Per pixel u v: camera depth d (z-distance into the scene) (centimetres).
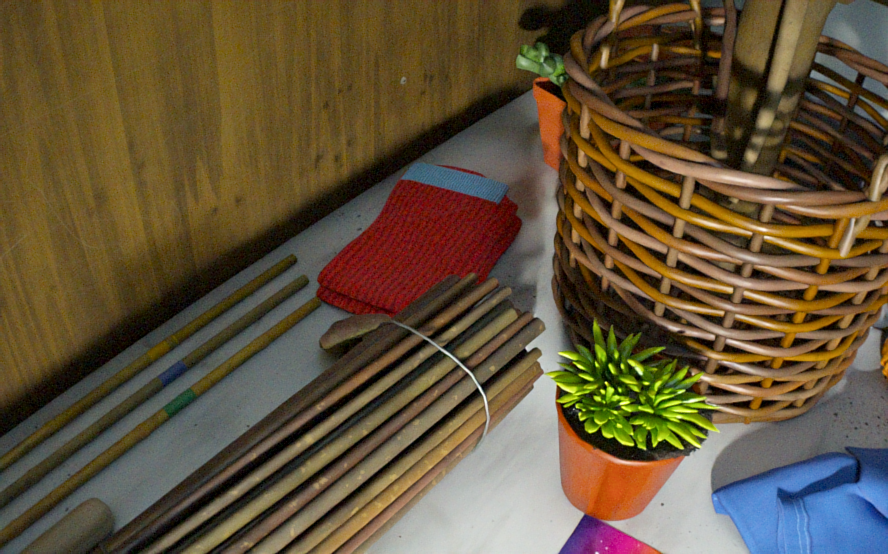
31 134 42.2
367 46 64.0
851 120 57.3
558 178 75.8
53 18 40.0
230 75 53.4
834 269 62.5
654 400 43.3
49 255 47.0
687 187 42.1
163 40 47.3
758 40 52.0
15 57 39.0
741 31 53.3
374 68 66.0
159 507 36.5
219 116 54.3
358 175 71.0
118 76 45.7
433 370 43.7
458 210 65.9
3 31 37.7
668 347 50.0
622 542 46.1
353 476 39.1
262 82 56.3
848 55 55.5
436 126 77.8
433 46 71.4
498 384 46.3
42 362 49.9
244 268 63.8
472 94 80.5
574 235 53.9
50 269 47.5
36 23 39.2
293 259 63.7
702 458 51.2
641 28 85.4
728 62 45.4
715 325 47.0
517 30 81.9
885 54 69.4
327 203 69.1
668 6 58.1
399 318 47.4
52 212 45.9
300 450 39.2
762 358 48.6
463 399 46.3
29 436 48.2
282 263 63.1
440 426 43.4
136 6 44.3
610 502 45.2
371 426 40.8
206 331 58.0
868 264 42.7
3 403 48.2
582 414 41.5
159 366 55.0
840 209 39.2
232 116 55.4
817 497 46.1
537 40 86.3
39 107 41.9
